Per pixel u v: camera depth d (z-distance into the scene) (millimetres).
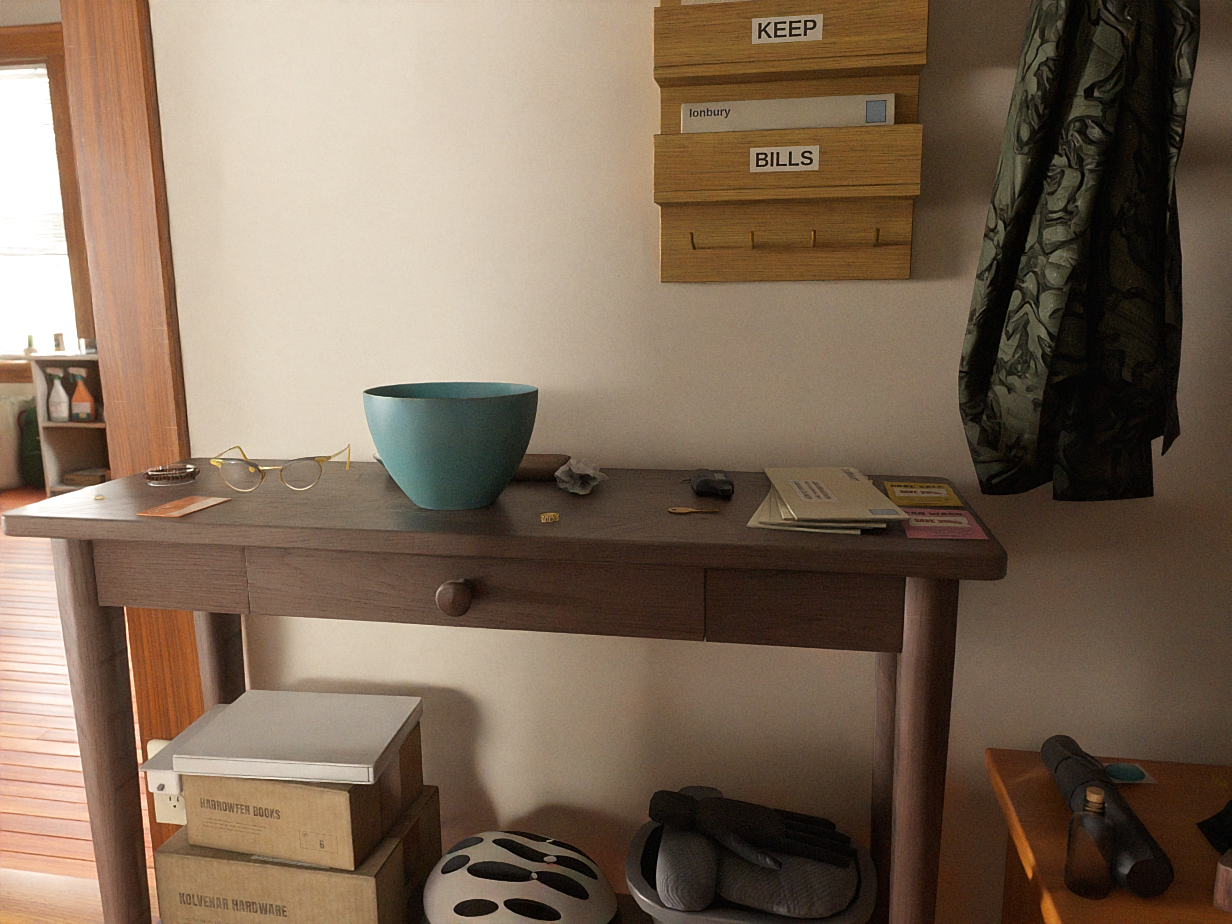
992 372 1061
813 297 1140
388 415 928
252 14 1207
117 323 1303
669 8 1049
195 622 1273
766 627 895
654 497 1034
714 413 1188
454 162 1193
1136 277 912
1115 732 1165
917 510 955
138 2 1215
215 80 1233
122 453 1339
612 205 1165
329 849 1075
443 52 1170
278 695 1245
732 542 851
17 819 1882
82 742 1067
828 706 1229
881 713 1117
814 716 1235
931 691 870
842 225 1108
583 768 1312
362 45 1188
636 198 1158
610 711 1289
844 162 1044
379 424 942
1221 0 1005
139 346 1303
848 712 1225
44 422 4709
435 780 1361
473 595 944
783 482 1031
